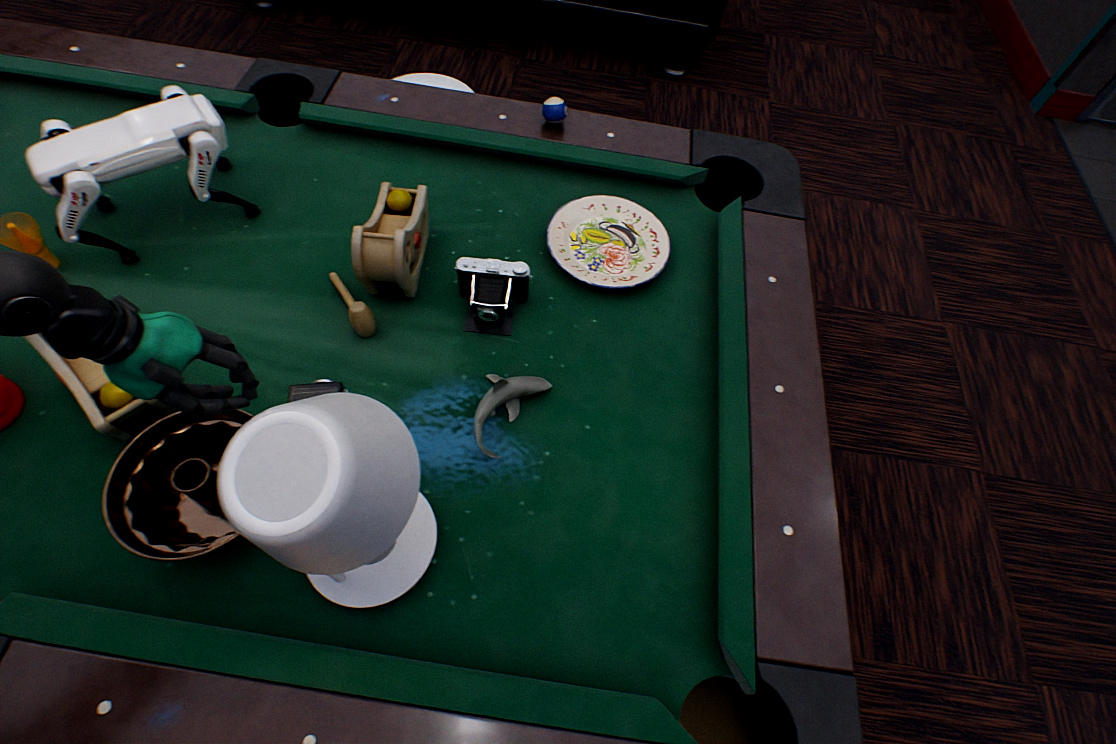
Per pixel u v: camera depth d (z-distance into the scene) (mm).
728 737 933
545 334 1069
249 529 522
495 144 1263
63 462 865
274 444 543
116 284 1037
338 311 1052
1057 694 1535
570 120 1330
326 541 543
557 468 937
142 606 777
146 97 1292
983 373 2075
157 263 1069
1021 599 1661
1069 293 2330
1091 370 2131
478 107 1323
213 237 1113
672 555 882
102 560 801
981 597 1653
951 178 2643
